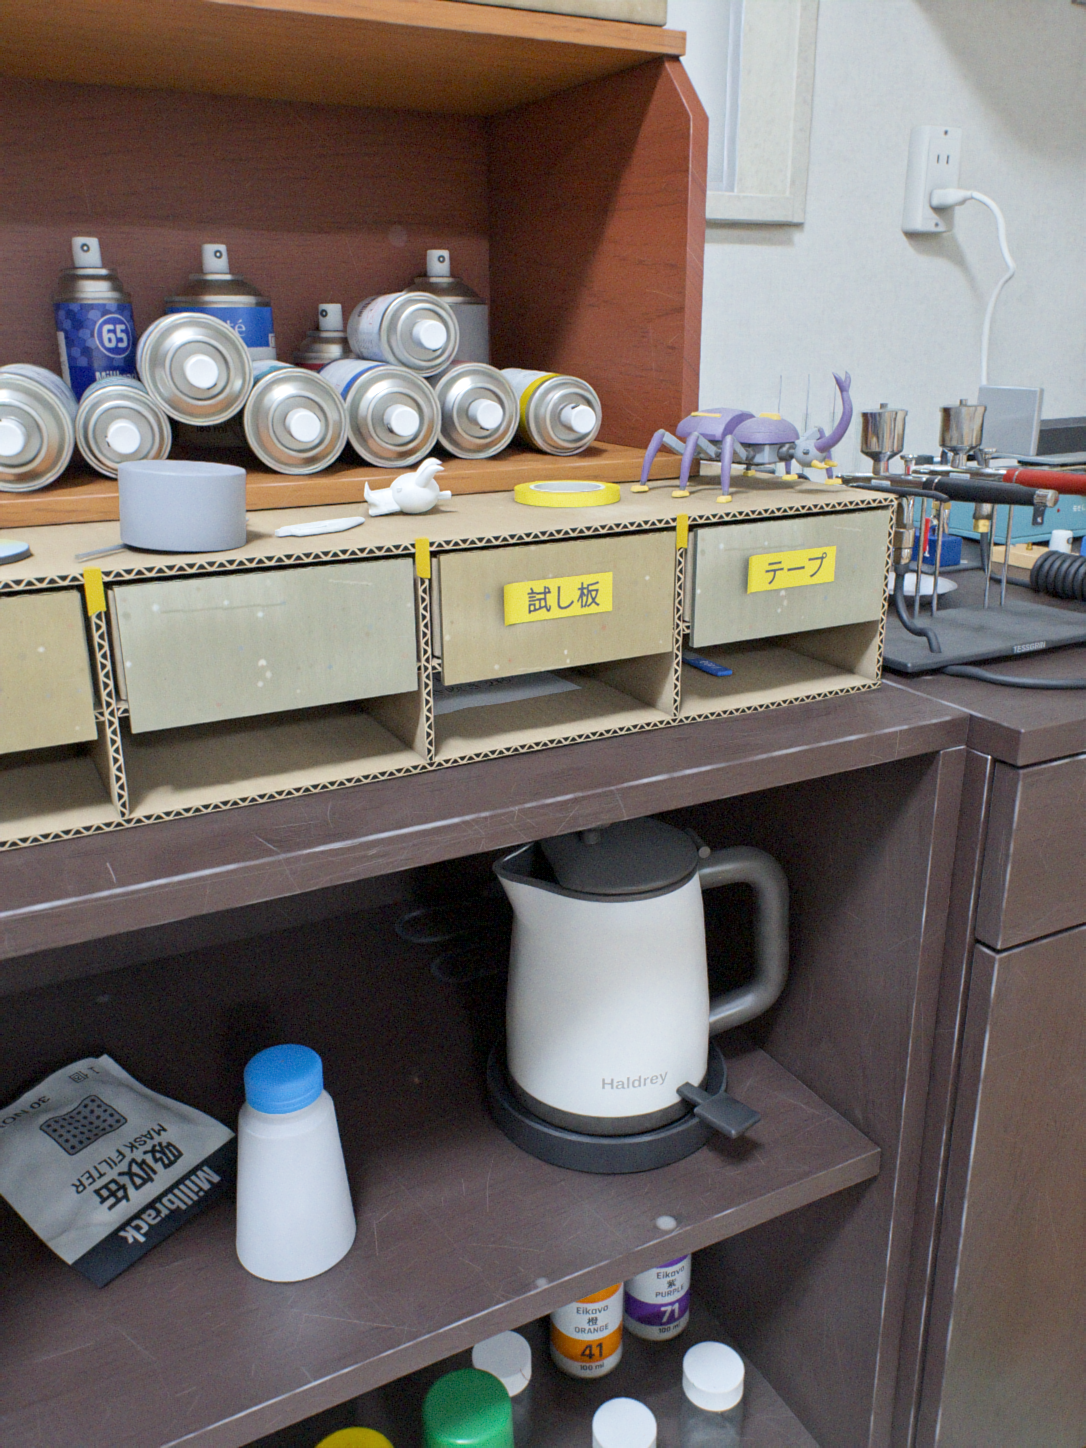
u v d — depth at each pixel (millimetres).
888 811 649
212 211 769
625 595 549
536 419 678
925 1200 702
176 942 915
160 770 520
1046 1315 753
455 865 1015
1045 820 611
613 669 631
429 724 525
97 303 702
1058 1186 717
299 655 483
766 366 1192
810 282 1188
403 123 808
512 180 814
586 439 679
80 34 594
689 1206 653
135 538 467
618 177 699
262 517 564
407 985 870
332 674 492
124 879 432
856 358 1242
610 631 550
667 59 645
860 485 698
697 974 685
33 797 492
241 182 772
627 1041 664
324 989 866
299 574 473
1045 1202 715
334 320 783
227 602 463
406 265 836
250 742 554
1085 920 652
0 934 410
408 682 509
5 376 537
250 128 765
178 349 571
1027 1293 735
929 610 820
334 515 568
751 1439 813
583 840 683
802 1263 793
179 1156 673
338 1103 740
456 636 514
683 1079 690
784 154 1132
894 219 1214
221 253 733
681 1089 686
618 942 650
